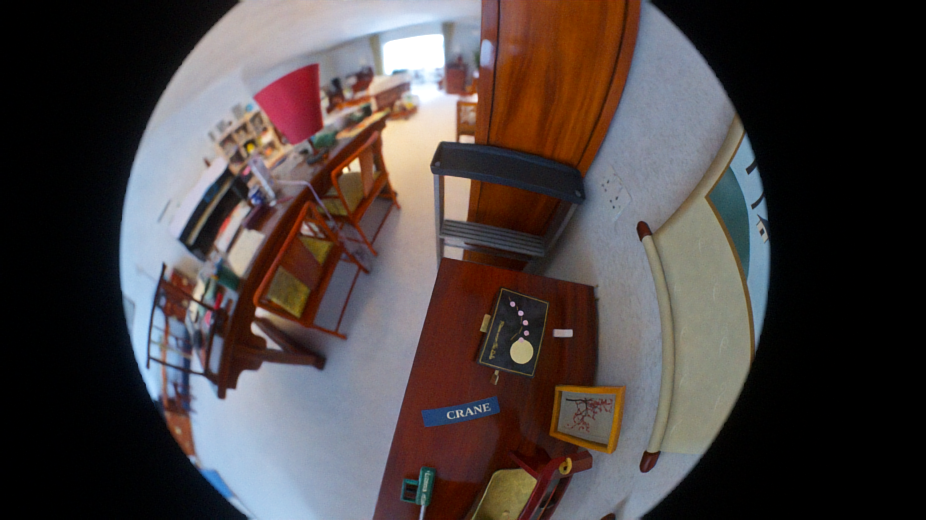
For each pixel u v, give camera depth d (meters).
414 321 1.202
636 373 0.161
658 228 0.182
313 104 0.572
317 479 0.451
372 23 1.710
